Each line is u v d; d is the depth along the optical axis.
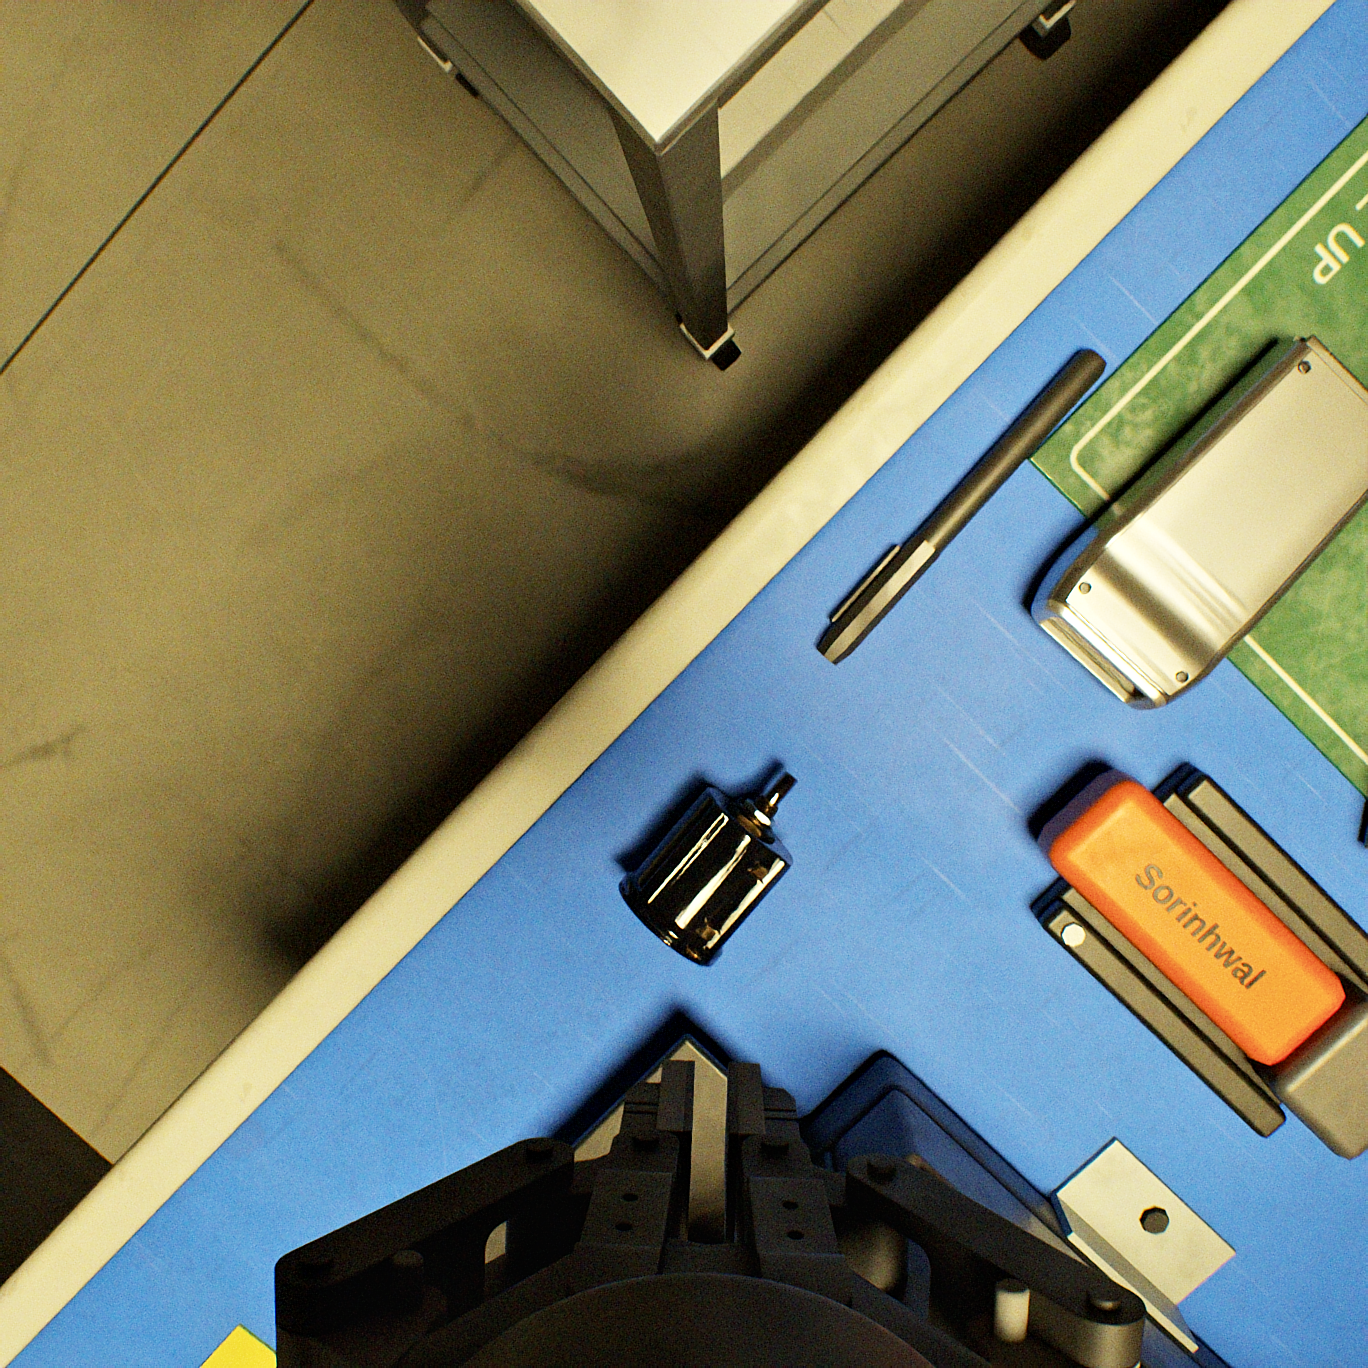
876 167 1.102
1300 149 0.460
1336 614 0.484
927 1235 0.215
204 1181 0.540
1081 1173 0.523
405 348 1.338
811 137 1.084
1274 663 0.487
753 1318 0.143
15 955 1.462
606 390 1.338
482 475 1.357
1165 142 0.463
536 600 1.376
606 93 0.446
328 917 1.442
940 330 0.477
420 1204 0.215
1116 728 0.496
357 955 0.523
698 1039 0.522
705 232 0.671
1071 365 0.467
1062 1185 0.526
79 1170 1.493
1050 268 0.472
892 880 0.509
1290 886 0.482
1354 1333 0.535
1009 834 0.504
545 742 0.507
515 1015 0.523
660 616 0.498
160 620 1.393
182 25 1.293
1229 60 0.458
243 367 1.347
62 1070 1.483
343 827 1.424
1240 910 0.463
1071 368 0.466
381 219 1.318
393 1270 0.198
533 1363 0.141
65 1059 1.480
